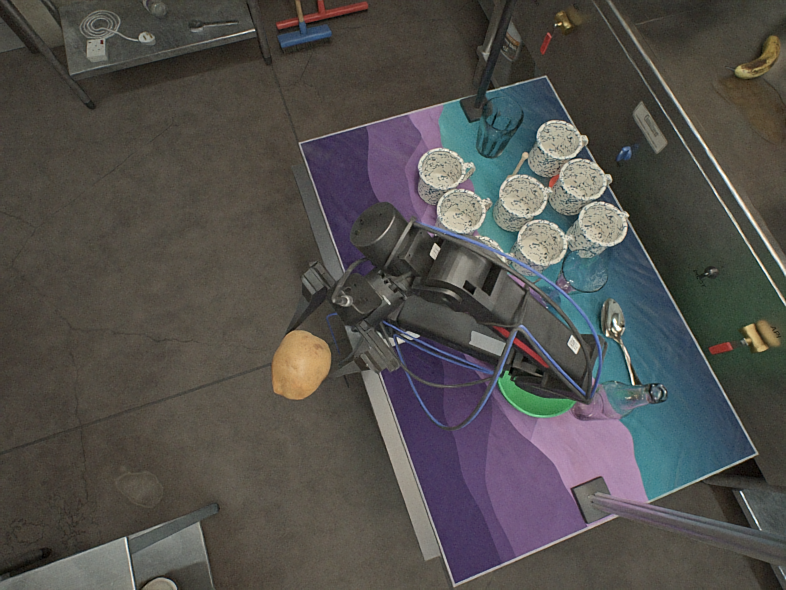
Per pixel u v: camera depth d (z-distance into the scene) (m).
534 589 1.431
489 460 0.770
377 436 1.558
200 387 1.590
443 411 0.792
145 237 1.754
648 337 0.845
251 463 1.518
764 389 1.004
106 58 1.751
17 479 1.477
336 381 1.610
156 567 1.257
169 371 1.601
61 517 1.448
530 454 0.775
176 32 1.814
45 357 1.601
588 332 0.844
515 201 0.922
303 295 0.559
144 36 1.756
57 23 1.872
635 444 0.785
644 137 1.112
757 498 1.347
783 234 0.943
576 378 0.564
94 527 1.443
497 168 0.946
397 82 2.021
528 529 0.739
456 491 0.753
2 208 1.771
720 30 1.114
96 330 1.637
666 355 0.836
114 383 1.582
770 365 0.971
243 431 1.548
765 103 1.047
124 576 0.887
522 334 0.498
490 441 0.779
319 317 1.679
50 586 0.877
